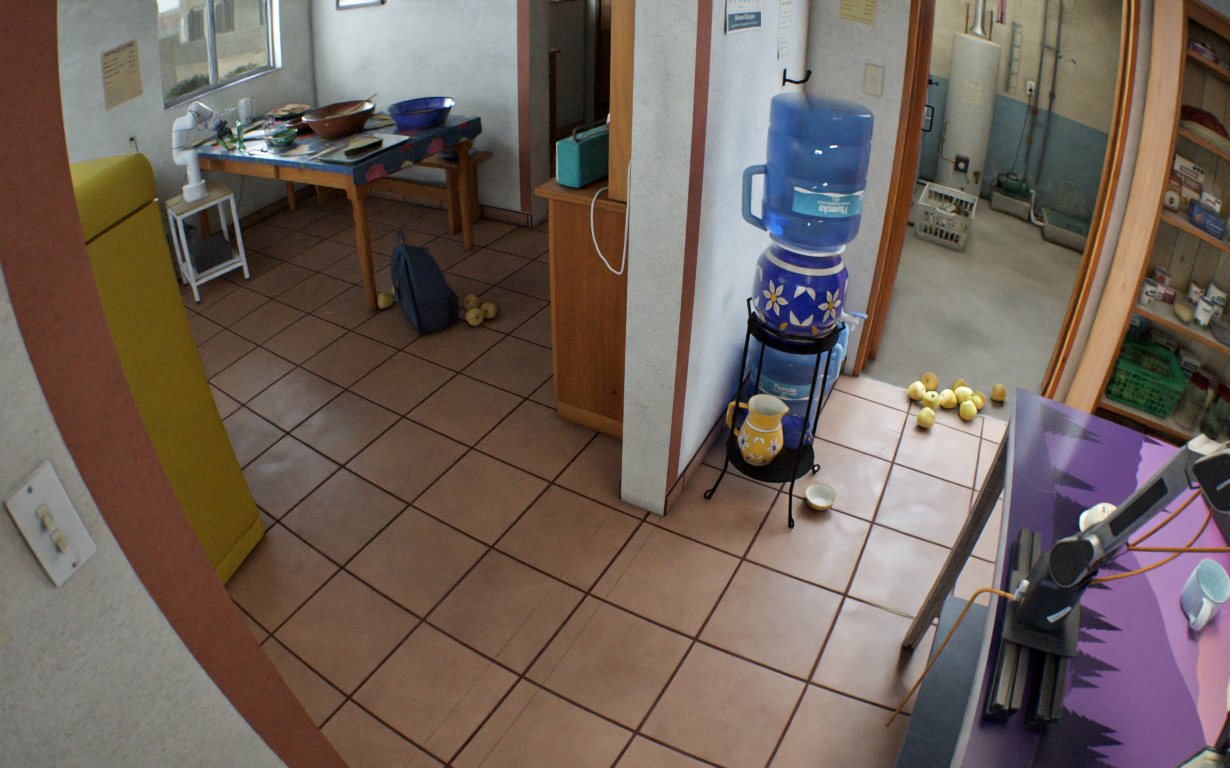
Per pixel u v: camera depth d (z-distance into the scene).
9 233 0.335
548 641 1.796
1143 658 0.703
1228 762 0.359
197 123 3.003
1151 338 1.970
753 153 1.977
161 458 1.532
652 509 2.210
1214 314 1.699
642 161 1.608
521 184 3.922
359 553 2.011
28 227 0.353
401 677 1.658
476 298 3.196
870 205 2.453
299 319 3.171
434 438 2.480
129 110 2.957
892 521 2.167
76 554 0.455
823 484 2.255
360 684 1.624
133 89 2.919
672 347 1.850
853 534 2.125
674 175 1.589
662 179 1.609
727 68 1.595
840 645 1.772
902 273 3.720
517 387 2.748
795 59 2.139
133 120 3.015
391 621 1.811
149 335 1.439
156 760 0.560
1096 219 2.043
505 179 3.958
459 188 3.567
